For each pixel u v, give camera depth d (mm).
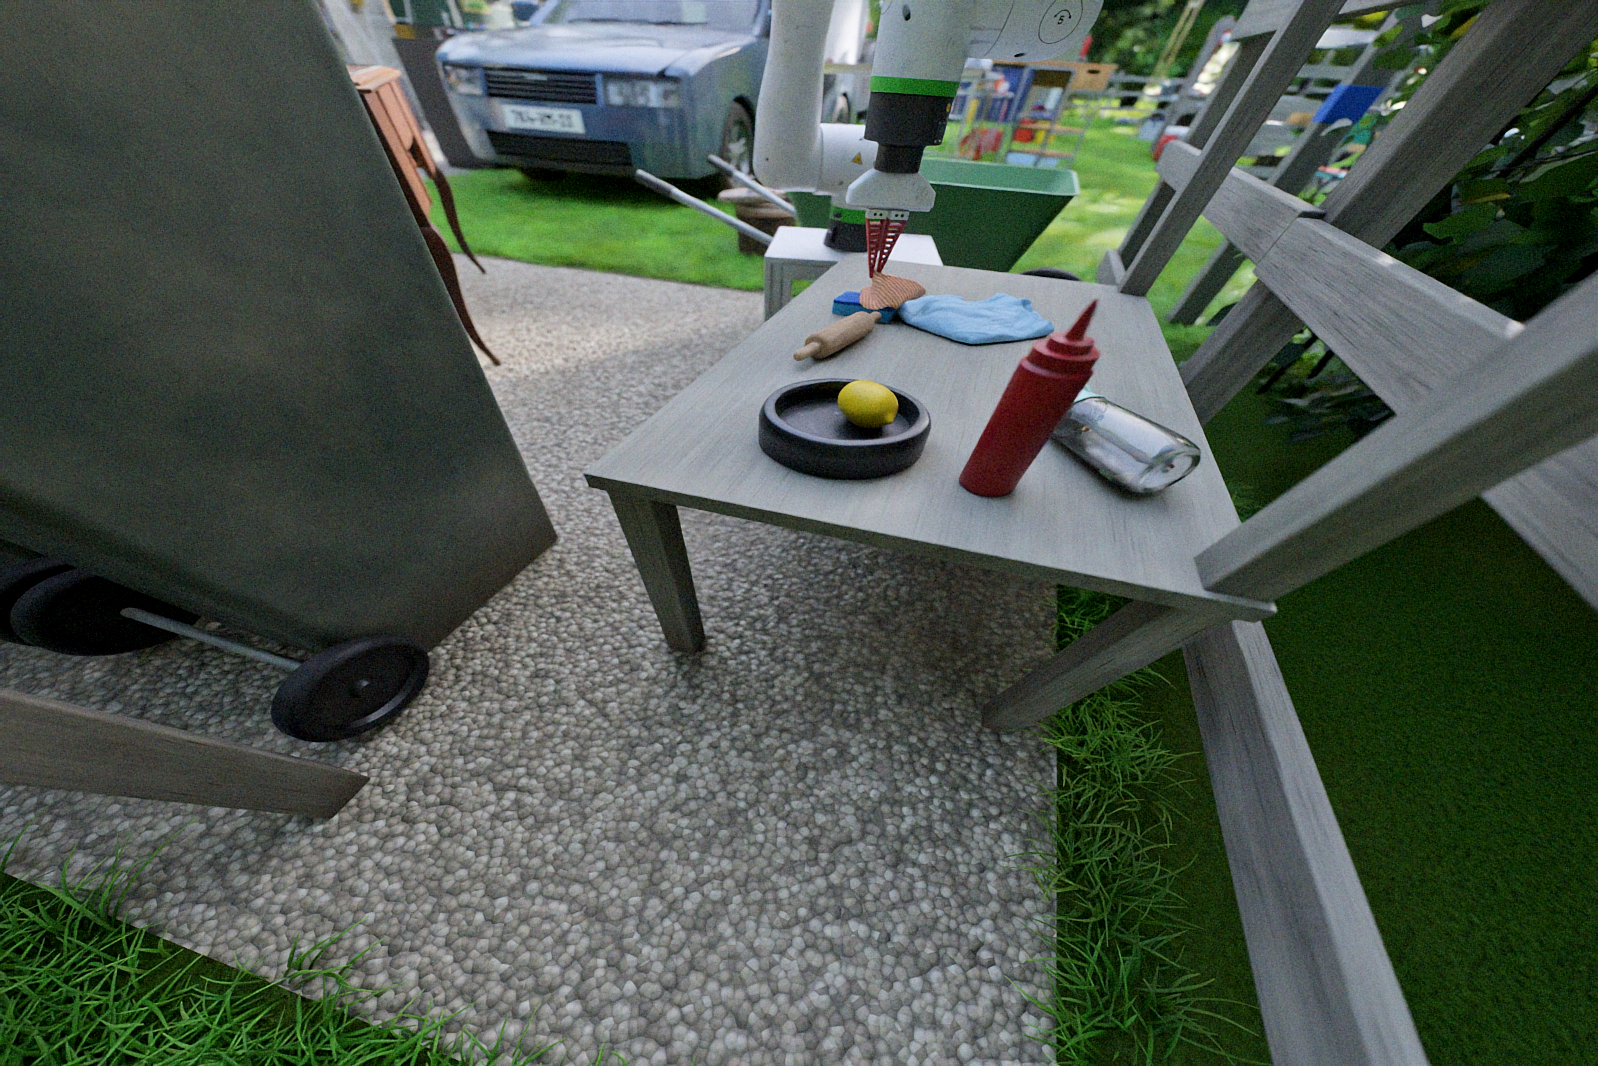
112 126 363
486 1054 534
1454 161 643
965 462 537
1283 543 354
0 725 376
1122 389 683
